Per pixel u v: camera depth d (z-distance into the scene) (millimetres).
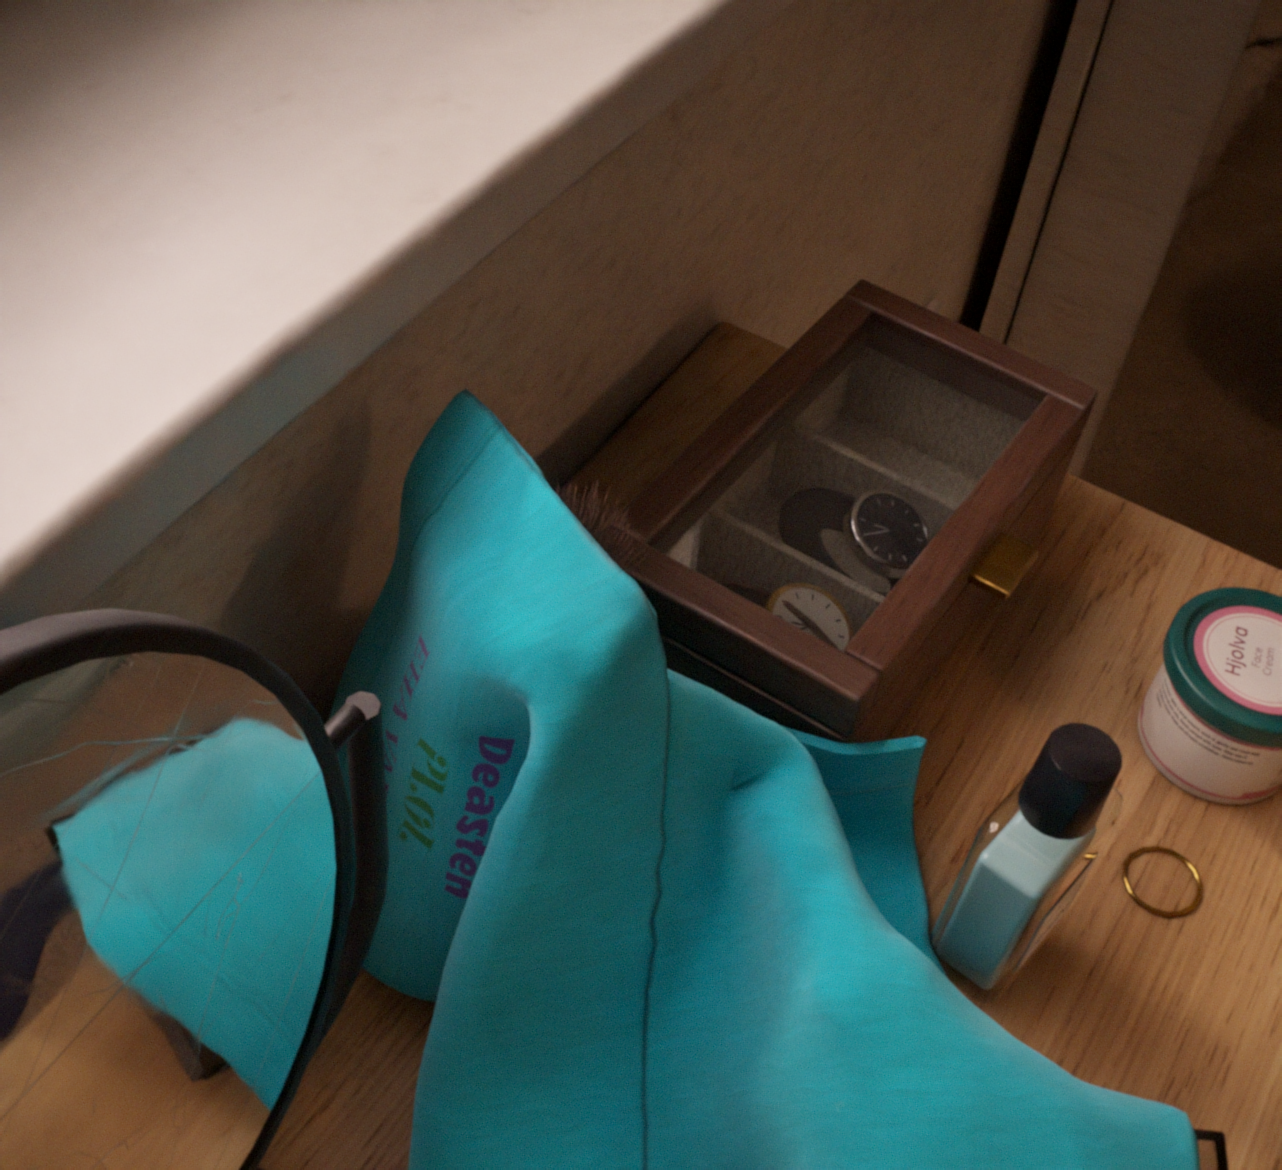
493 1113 474
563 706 419
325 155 459
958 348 655
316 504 517
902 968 426
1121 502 710
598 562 431
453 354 552
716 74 637
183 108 471
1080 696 635
